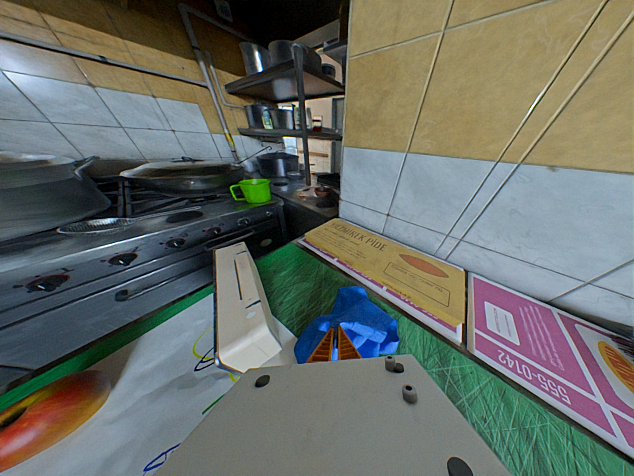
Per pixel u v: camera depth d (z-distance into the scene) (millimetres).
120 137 932
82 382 147
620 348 249
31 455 122
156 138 1038
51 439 127
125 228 471
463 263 404
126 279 492
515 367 220
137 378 177
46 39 687
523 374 214
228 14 1020
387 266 350
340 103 2362
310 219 786
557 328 274
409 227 456
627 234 229
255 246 824
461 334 259
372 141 408
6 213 371
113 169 961
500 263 350
